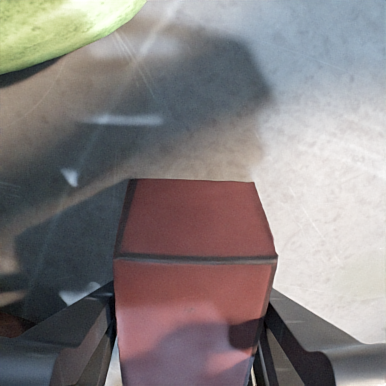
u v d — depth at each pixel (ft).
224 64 0.453
